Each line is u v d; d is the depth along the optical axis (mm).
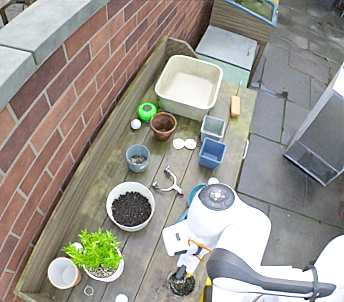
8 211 614
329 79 2909
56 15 560
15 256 694
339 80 1562
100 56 840
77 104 813
